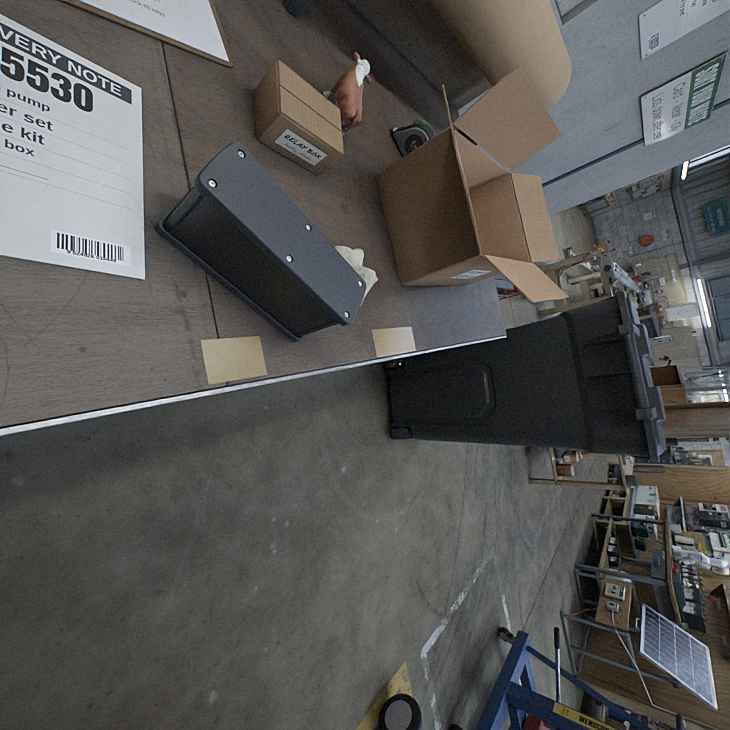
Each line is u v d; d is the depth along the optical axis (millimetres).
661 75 1149
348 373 1797
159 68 376
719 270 10735
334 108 501
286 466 1431
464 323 844
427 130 704
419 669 1813
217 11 448
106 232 310
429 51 846
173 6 397
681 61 1101
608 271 3655
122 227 321
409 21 760
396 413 1913
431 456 2236
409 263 643
